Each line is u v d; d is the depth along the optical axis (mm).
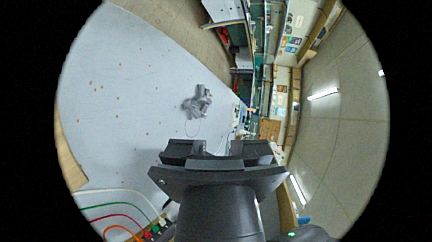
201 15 1064
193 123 265
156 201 143
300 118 2675
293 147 2835
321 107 1530
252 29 1273
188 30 973
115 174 75
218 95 401
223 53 2228
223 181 50
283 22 1025
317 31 779
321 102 1531
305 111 2353
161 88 150
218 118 441
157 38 108
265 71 3092
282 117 2987
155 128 151
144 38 88
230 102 590
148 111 133
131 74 92
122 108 90
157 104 149
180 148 76
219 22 1001
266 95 3144
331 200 567
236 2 612
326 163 1067
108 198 50
